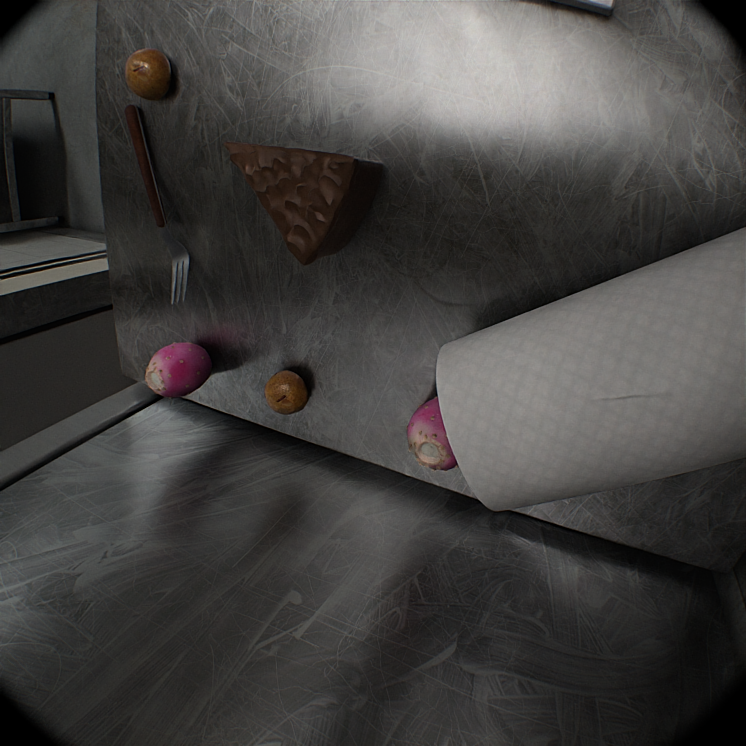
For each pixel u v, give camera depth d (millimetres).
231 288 425
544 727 234
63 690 218
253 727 222
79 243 1530
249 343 441
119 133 410
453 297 344
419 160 316
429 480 417
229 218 397
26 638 242
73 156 1624
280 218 304
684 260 213
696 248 217
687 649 282
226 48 337
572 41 251
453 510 408
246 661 258
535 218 300
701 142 243
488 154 296
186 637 267
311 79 322
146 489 387
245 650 265
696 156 247
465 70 281
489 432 241
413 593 320
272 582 316
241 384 467
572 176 281
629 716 238
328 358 411
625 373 205
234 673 250
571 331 228
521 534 387
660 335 199
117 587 292
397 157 321
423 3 274
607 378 210
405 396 393
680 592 333
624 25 235
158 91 354
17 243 1467
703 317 189
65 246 1469
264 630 280
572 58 255
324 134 335
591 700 250
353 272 369
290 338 419
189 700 231
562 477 234
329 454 467
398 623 296
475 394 248
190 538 343
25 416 1165
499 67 273
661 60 235
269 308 416
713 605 320
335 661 266
